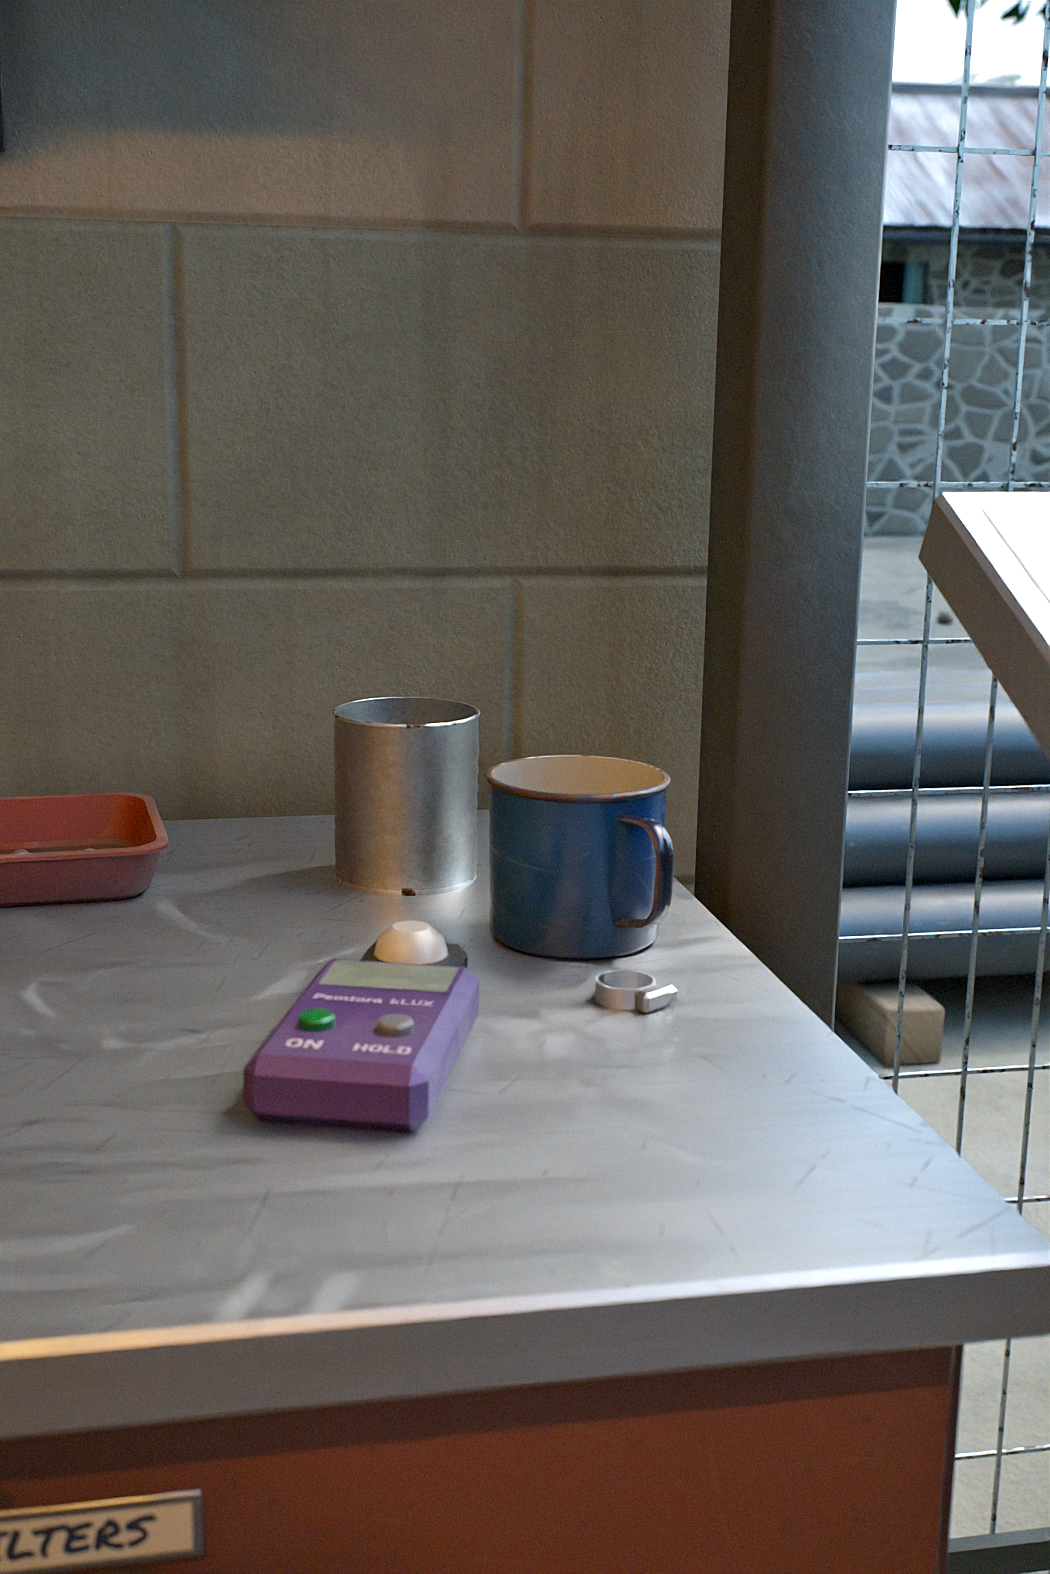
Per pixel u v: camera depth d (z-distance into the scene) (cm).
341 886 96.3
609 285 109.3
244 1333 53.0
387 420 108.5
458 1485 57.5
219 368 105.8
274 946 86.4
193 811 111.5
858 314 98.9
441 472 109.8
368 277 106.4
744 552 101.1
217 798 111.7
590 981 82.4
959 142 133.9
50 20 99.9
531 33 105.1
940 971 310.6
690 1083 71.1
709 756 108.1
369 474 109.0
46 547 106.2
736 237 100.5
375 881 94.9
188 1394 53.1
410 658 112.1
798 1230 59.3
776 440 99.6
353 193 105.1
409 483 109.6
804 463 100.3
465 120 105.4
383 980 74.1
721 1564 60.2
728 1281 56.1
